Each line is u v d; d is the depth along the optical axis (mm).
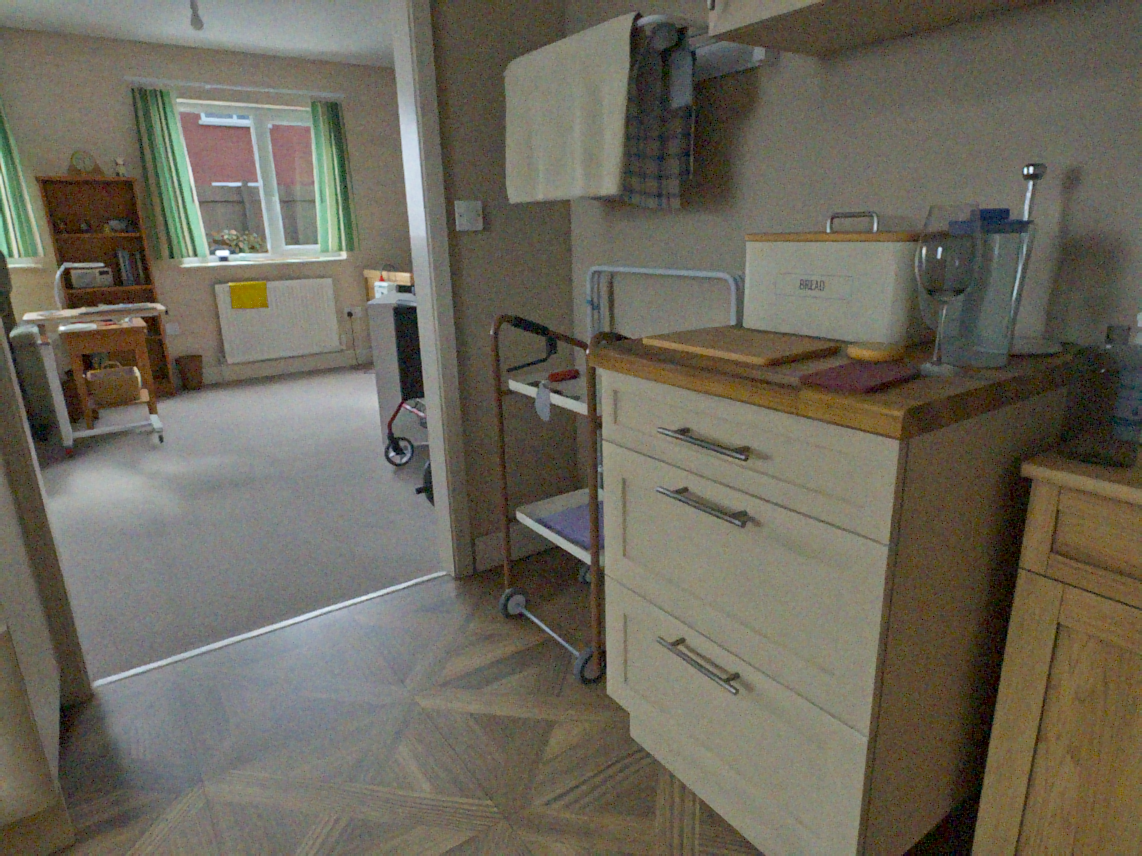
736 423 1063
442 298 2073
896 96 1348
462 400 2199
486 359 2218
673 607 1262
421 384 2494
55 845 1323
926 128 1313
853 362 1032
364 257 5958
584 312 2319
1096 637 960
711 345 1189
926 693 1033
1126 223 1092
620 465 1316
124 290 4998
